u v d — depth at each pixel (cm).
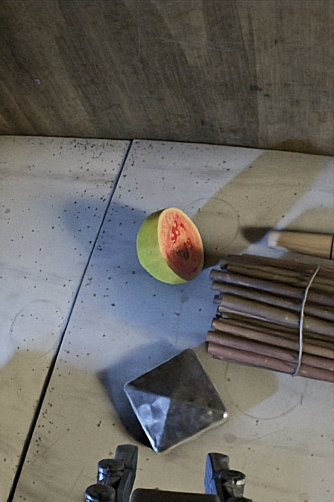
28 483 42.4
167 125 53.7
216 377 42.9
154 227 42.6
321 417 39.0
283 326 35.8
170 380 41.0
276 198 49.3
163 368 42.1
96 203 55.2
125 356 45.9
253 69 41.9
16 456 44.3
